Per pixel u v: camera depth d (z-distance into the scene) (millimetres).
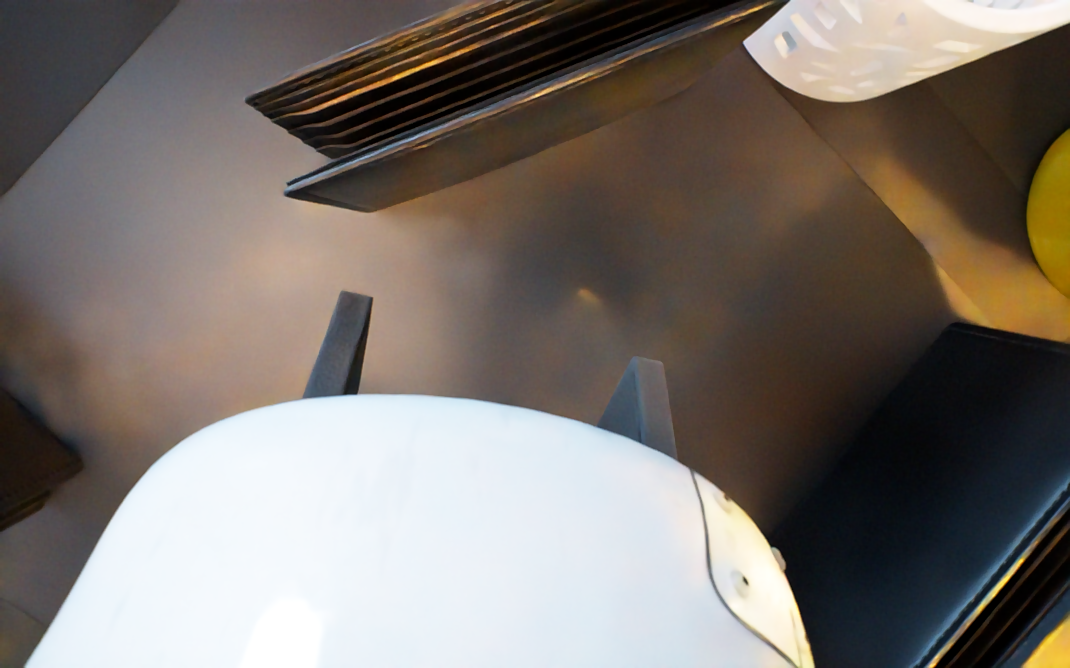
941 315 233
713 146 220
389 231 216
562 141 197
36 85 202
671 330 227
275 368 219
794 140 222
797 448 235
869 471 213
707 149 220
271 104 132
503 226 218
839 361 233
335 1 206
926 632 159
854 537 199
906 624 164
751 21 138
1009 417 179
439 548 53
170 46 204
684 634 55
